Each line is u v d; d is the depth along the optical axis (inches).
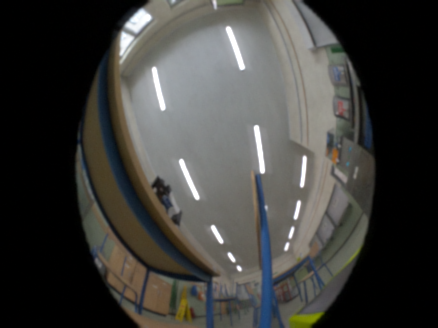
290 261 207.86
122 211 8.54
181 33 49.96
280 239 193.05
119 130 4.81
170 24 35.00
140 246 12.56
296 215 159.19
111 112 3.82
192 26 48.17
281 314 24.35
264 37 56.94
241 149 104.10
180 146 97.68
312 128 59.60
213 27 52.15
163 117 84.15
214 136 97.21
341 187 56.27
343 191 52.52
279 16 24.73
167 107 81.09
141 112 76.61
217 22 49.28
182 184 114.50
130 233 10.87
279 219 157.39
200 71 72.23
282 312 26.98
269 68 72.58
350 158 17.80
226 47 63.87
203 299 90.95
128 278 18.14
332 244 61.51
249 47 63.85
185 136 94.47
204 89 79.57
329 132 33.41
